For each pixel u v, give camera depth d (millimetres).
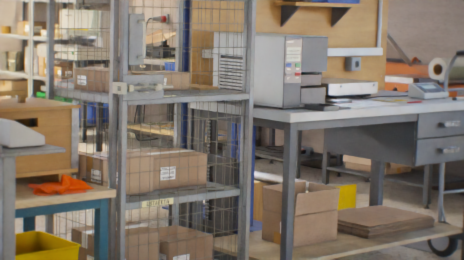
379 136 5212
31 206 3730
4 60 12049
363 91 5262
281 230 4540
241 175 4561
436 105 5076
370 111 4761
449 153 5212
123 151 4083
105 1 10898
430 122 5085
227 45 4812
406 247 5936
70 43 10371
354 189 5893
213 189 4528
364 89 5265
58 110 4024
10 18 12603
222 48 4840
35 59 11580
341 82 5222
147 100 4134
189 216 5021
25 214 3739
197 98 4302
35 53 11574
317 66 4668
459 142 5257
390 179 7333
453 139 5222
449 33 7693
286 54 4533
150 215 6634
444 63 7078
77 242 4427
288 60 4544
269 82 4611
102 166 4245
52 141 4021
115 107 4070
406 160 5089
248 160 4528
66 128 4056
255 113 4596
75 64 10734
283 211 4523
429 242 5761
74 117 4069
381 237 5174
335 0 5299
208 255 4676
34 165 3979
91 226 4244
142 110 10342
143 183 4388
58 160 4048
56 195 3808
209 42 4973
